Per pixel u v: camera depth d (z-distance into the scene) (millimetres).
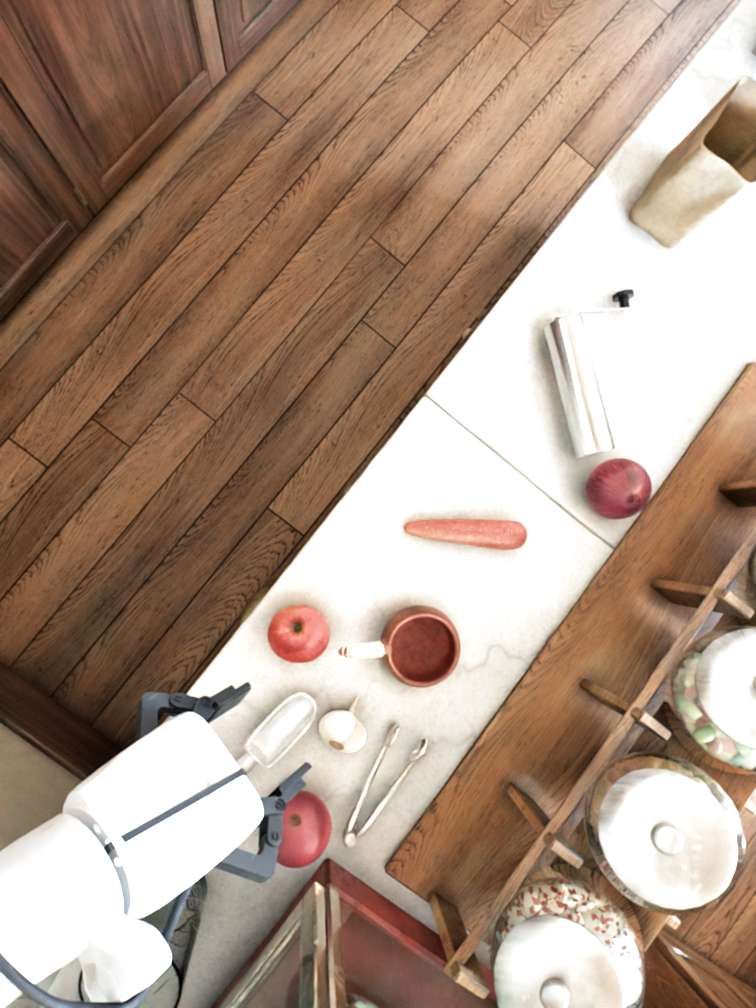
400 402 1612
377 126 1628
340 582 679
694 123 758
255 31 1457
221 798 377
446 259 1642
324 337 1590
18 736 1276
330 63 1616
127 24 1112
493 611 702
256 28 1452
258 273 1572
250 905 655
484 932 557
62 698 1475
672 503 724
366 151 1622
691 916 1677
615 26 1736
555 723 695
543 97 1696
